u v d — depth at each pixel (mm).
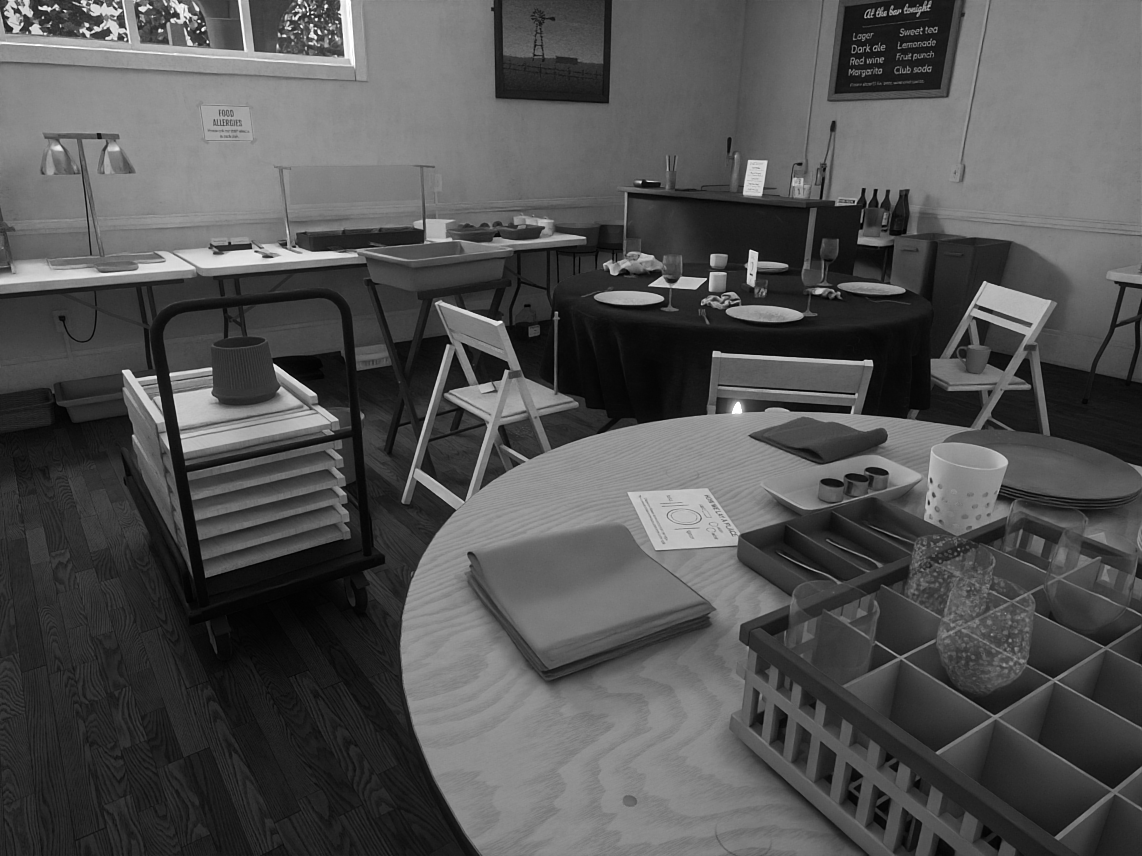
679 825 714
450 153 5259
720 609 1044
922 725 729
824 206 4015
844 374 2167
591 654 913
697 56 6293
